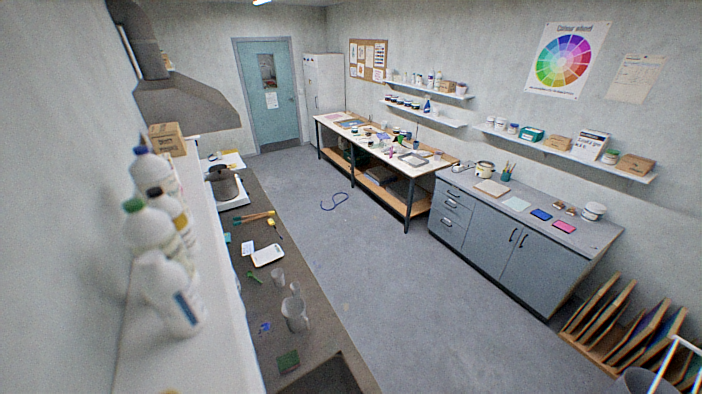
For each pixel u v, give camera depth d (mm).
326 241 3099
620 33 1664
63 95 610
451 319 2252
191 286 491
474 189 2403
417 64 3197
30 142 442
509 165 2419
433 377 1874
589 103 1901
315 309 1376
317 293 1460
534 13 2029
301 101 5234
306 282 1525
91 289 477
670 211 1700
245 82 4540
